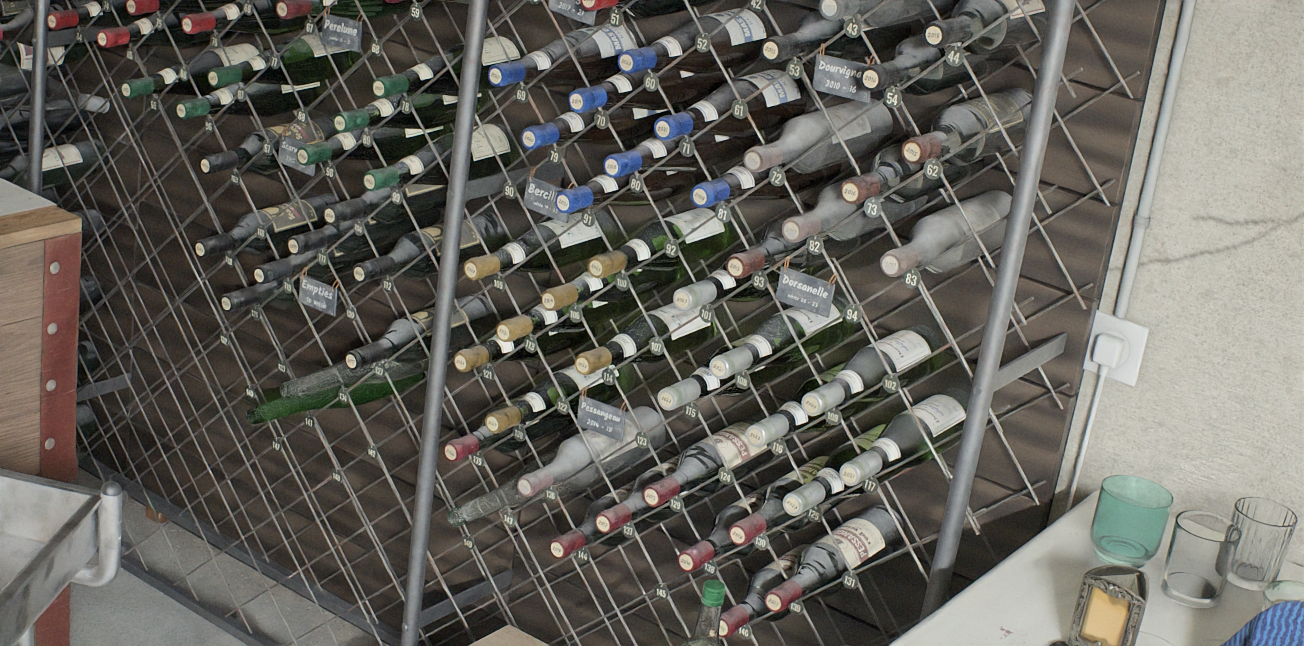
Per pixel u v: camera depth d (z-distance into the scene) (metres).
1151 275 2.382
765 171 2.430
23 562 2.139
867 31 2.360
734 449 2.596
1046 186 2.392
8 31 3.244
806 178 2.488
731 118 2.446
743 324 2.721
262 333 3.355
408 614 2.884
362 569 3.320
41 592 2.014
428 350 2.876
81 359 3.316
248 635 3.172
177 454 3.577
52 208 2.834
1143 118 2.345
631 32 2.705
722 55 2.495
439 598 3.216
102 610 3.352
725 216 2.413
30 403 2.839
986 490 2.533
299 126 3.034
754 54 2.561
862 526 2.557
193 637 3.316
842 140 2.291
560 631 3.060
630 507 2.585
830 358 2.643
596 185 2.528
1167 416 2.406
